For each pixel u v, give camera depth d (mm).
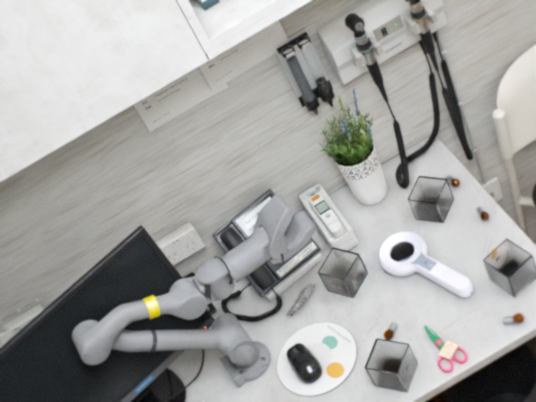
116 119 2163
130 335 2032
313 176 2476
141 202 2325
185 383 2293
